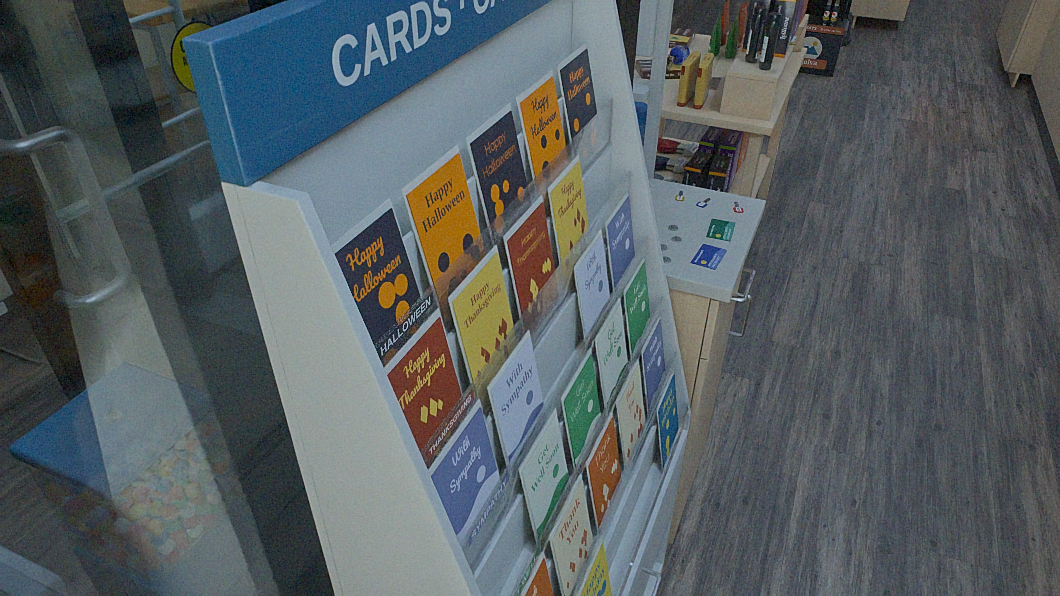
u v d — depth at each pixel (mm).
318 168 707
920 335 2834
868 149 4217
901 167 4029
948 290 3081
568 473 1194
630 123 1286
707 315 1511
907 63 5451
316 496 851
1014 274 3182
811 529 2108
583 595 1126
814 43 5131
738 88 2592
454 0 837
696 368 1585
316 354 695
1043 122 4386
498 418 945
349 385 701
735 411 2492
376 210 757
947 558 2035
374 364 677
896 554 2044
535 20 1091
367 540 858
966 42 5877
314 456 802
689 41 3296
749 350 2754
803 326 2875
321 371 707
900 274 3176
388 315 783
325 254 620
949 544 2071
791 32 2729
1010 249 3347
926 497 2204
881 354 2741
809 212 3614
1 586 1938
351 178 760
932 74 5258
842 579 1979
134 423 954
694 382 1610
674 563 2015
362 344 662
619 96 1266
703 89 2647
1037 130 4453
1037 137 4368
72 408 975
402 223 878
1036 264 3247
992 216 3593
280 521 2117
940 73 5276
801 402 2530
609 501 1270
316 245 611
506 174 998
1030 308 2982
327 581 1959
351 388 702
